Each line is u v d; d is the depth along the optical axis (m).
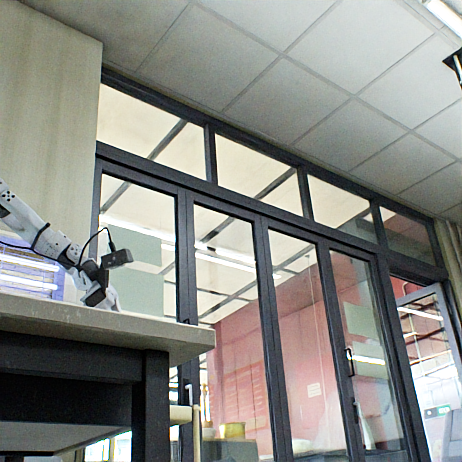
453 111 3.473
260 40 2.843
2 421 0.712
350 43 2.908
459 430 2.168
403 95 3.305
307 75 3.098
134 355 0.732
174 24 2.715
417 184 4.225
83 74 2.605
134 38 2.779
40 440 0.927
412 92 3.286
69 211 2.230
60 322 0.635
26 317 0.611
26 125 2.274
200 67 2.987
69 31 2.667
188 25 2.730
